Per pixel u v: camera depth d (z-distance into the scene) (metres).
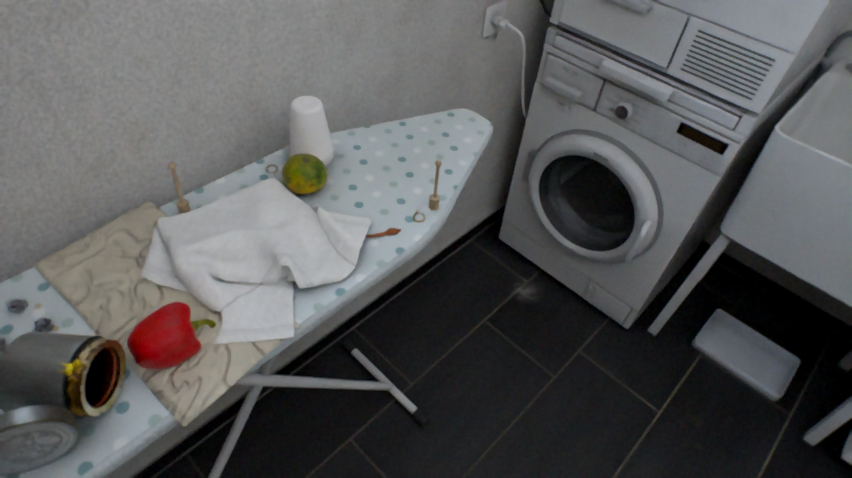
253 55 0.956
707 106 1.277
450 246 2.025
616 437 1.607
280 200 0.941
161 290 0.806
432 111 1.460
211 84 0.928
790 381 1.780
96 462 0.633
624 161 1.487
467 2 1.309
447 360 1.750
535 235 1.958
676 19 1.229
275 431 1.552
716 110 1.267
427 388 1.676
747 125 1.238
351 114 1.230
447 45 1.346
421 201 0.983
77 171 0.842
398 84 1.292
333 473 1.481
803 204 1.263
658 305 1.966
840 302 1.868
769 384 1.763
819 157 1.183
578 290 1.943
